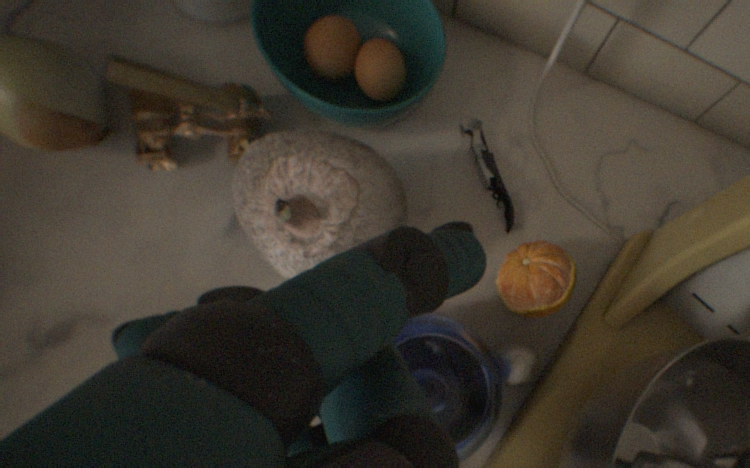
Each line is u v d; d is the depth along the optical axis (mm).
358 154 270
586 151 446
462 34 411
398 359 83
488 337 395
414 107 336
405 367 82
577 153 442
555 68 442
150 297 311
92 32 308
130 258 308
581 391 384
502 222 409
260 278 337
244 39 345
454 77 405
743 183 309
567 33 350
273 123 349
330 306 60
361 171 267
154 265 313
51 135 259
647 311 414
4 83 232
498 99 418
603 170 451
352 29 334
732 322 389
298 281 61
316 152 257
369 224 276
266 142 257
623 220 454
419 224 383
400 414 68
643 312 412
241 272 333
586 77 454
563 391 379
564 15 384
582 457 258
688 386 362
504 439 369
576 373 385
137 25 319
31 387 282
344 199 261
